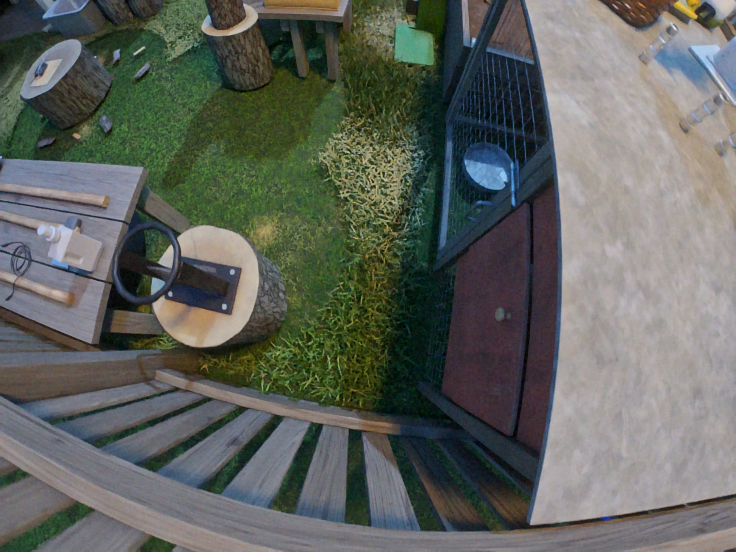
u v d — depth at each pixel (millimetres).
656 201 396
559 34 484
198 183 1487
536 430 429
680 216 392
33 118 1619
